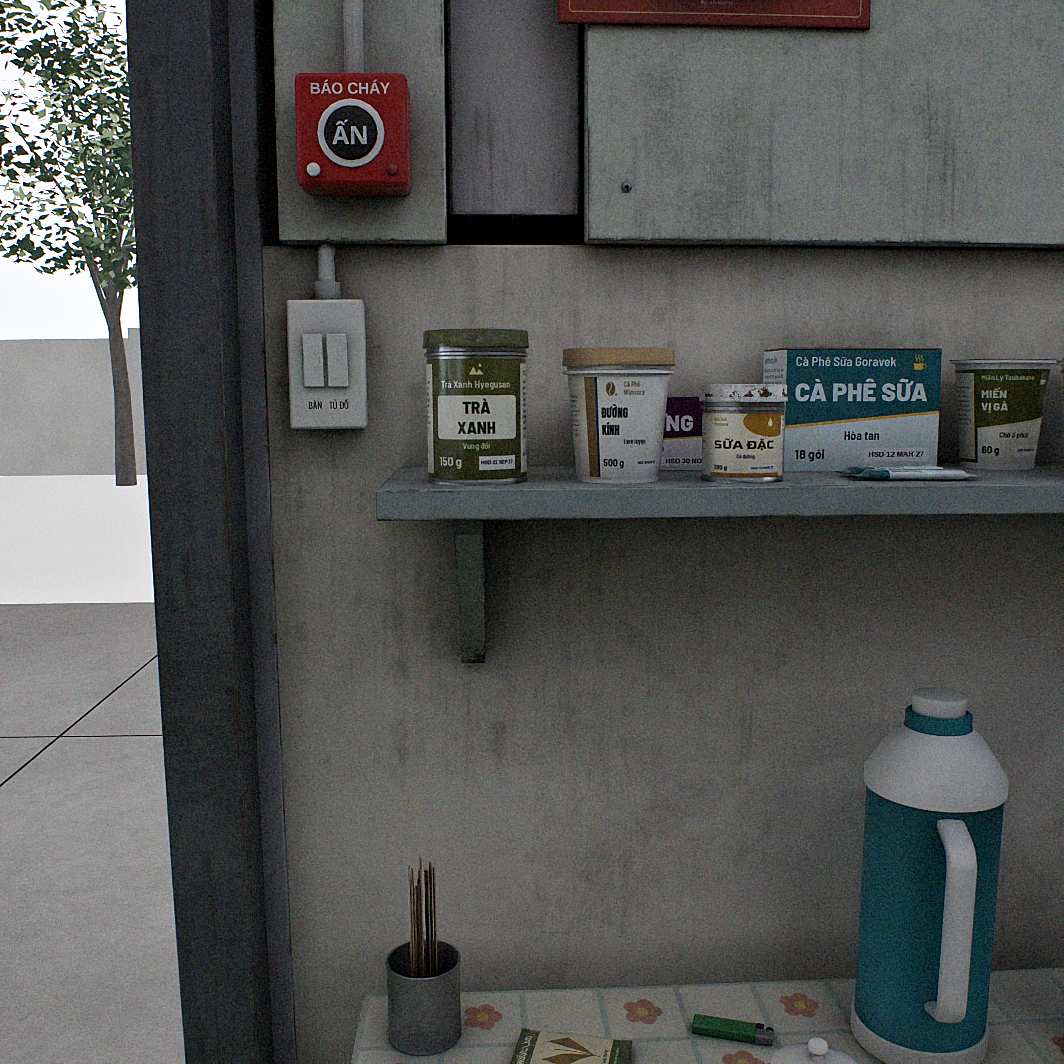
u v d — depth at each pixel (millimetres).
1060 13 984
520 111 1007
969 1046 952
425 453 1046
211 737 998
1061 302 1054
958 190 1004
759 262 1035
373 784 1093
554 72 1004
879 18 978
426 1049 987
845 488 825
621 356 825
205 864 1016
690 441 971
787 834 1123
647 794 1109
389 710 1082
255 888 1057
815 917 1138
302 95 910
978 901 930
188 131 918
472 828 1105
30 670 4756
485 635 1076
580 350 838
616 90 976
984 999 958
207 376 949
